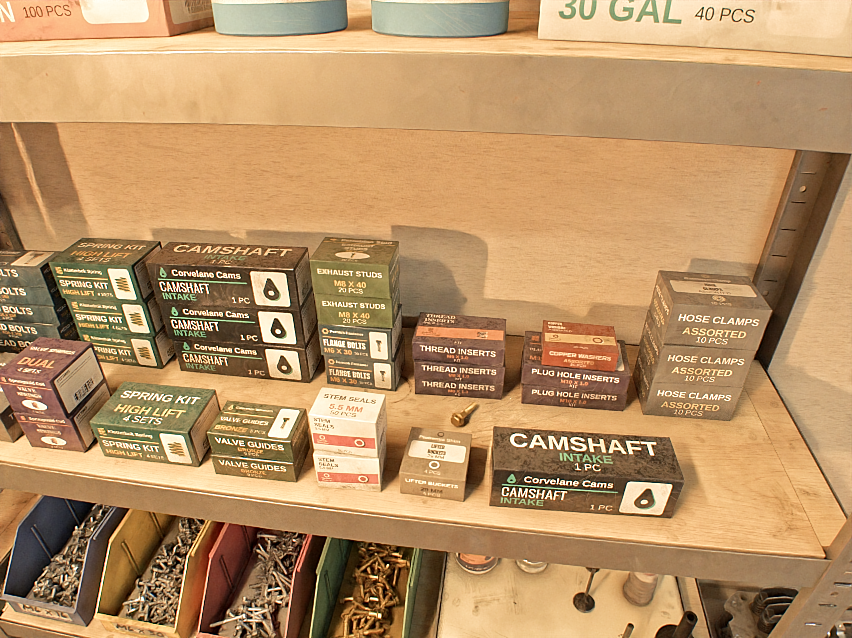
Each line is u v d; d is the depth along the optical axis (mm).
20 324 774
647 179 714
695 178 704
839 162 641
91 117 387
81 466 632
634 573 879
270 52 348
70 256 717
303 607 898
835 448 904
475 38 390
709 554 546
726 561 549
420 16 383
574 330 705
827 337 797
